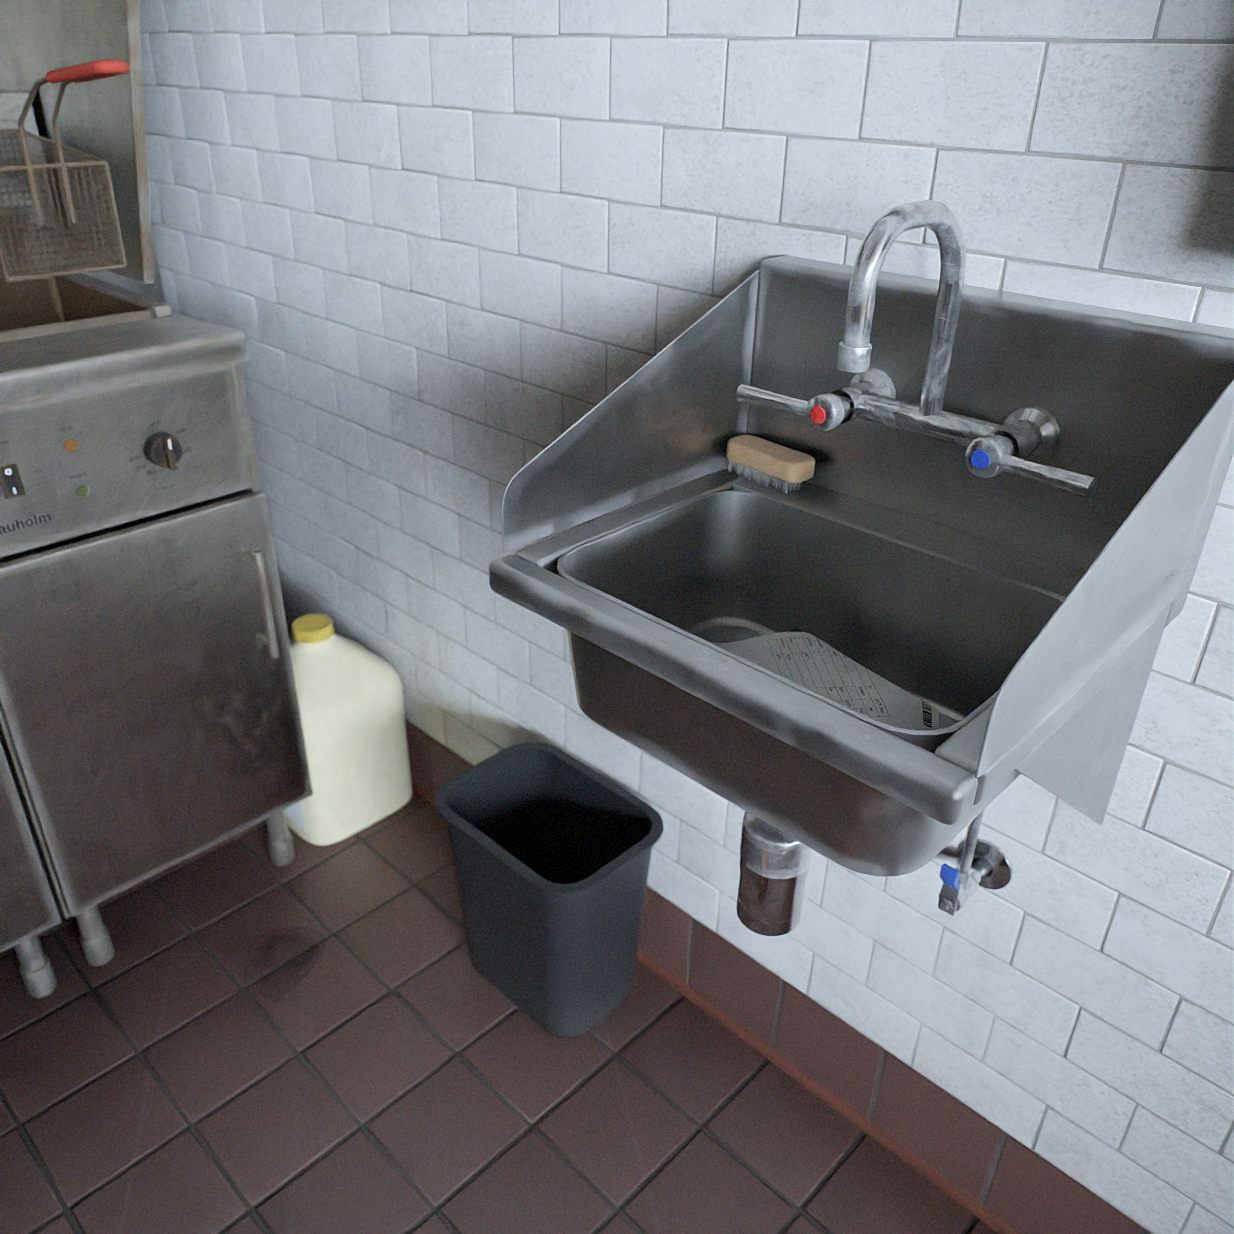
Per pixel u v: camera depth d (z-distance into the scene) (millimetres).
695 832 1411
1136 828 948
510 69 1172
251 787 1592
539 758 1558
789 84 938
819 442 996
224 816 1575
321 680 1727
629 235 1132
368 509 1738
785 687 691
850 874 1228
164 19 1663
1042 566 859
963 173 856
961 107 839
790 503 972
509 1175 1299
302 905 1702
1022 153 819
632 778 1471
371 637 1889
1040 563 864
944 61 836
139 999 1529
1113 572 659
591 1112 1377
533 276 1261
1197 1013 968
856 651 960
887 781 630
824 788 715
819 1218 1257
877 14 861
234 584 1446
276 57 1483
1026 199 828
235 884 1739
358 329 1575
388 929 1656
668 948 1552
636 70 1051
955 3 816
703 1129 1360
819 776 714
